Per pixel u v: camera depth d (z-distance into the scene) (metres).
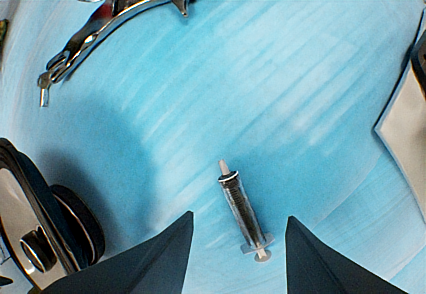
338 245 0.139
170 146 0.129
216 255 0.149
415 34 0.086
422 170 0.104
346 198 0.128
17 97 0.136
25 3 0.103
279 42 0.108
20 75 0.131
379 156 0.119
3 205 0.084
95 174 0.141
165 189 0.136
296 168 0.125
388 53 0.096
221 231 0.144
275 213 0.133
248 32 0.107
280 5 0.100
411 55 0.083
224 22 0.107
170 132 0.126
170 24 0.109
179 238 0.066
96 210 0.150
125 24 0.111
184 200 0.137
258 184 0.131
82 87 0.125
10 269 0.171
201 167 0.131
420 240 0.129
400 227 0.128
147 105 0.124
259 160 0.128
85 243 0.132
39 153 0.147
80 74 0.122
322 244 0.054
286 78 0.113
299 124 0.119
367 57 0.100
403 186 0.117
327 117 0.114
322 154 0.120
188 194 0.136
